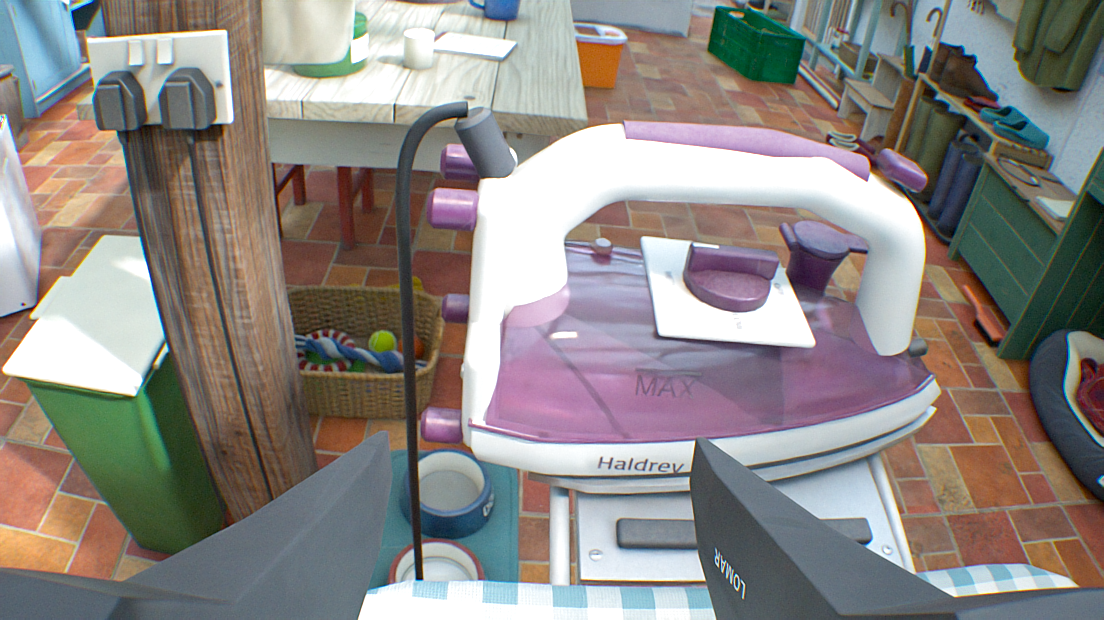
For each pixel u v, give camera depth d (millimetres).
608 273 419
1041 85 2052
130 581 68
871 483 319
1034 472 1531
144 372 831
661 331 267
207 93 511
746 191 250
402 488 1304
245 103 604
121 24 487
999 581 254
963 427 1652
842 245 306
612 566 273
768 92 3591
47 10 2532
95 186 2153
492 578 1219
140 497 1001
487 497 1294
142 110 522
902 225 258
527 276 270
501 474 1414
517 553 1268
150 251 640
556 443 275
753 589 92
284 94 975
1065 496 1463
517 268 268
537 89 1066
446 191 245
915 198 2743
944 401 1730
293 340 861
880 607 68
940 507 1430
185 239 632
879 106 3091
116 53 494
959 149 2392
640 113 3055
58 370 801
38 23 2490
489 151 248
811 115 3402
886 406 311
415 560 449
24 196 1700
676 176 246
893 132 2936
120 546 1130
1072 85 1934
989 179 2121
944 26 2874
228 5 518
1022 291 1923
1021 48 2082
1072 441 1517
